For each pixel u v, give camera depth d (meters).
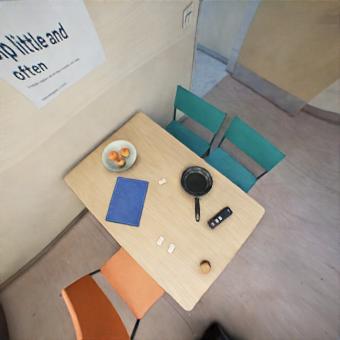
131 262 1.261
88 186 1.174
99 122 1.164
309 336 1.479
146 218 1.090
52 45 0.684
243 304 1.504
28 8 0.629
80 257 1.676
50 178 1.128
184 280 0.959
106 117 1.184
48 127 0.883
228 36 2.267
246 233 1.043
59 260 1.666
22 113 0.747
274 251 1.652
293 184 1.899
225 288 1.550
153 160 1.233
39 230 1.380
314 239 1.688
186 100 1.402
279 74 1.988
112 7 0.762
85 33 0.733
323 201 1.822
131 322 1.476
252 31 1.896
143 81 1.227
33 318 1.541
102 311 0.934
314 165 1.977
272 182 1.915
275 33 1.802
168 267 0.987
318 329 1.495
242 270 1.603
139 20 0.876
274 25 1.781
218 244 1.026
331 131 2.139
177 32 1.131
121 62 0.973
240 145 1.352
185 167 1.208
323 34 1.685
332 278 1.595
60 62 0.727
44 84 0.735
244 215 1.083
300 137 2.121
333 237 1.701
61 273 1.624
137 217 1.088
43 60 0.689
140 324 1.470
